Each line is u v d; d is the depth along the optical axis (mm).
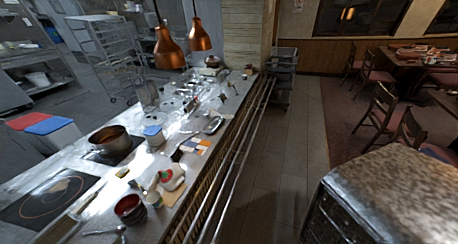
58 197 1197
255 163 2334
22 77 3982
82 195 1197
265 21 2617
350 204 957
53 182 1290
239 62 2862
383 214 870
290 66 2884
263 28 2555
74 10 4756
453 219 852
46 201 1182
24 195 1227
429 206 892
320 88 4007
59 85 4004
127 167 1359
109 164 1391
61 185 1265
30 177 1336
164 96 2257
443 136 2681
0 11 3509
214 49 2871
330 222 1152
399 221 838
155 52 1037
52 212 1124
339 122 2993
